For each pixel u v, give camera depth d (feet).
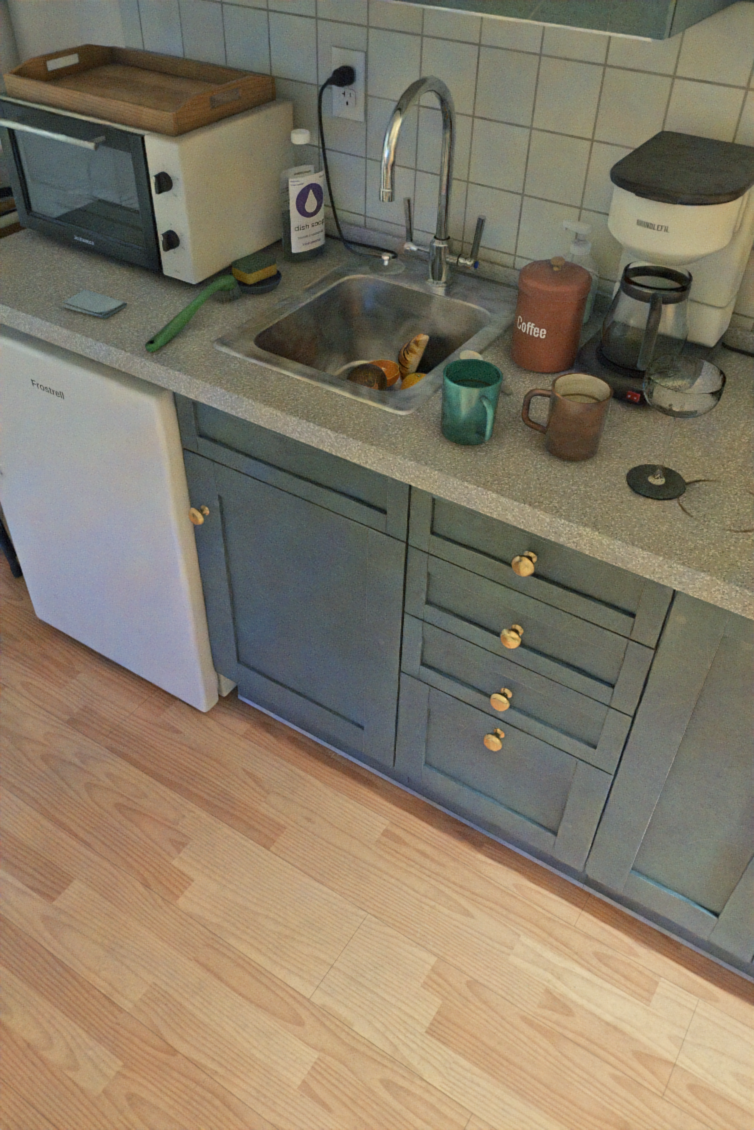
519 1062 5.041
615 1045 5.116
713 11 3.848
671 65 4.396
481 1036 5.141
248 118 5.153
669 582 3.686
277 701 6.232
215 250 5.332
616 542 3.721
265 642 5.944
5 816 6.148
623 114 4.638
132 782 6.367
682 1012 5.258
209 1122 4.795
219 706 6.888
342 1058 5.042
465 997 5.301
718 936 4.994
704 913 4.951
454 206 5.446
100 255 5.718
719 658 3.960
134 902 5.704
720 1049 5.110
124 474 5.469
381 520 4.631
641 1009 5.266
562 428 4.019
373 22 5.093
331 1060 5.033
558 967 5.442
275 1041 5.102
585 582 4.142
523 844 5.928
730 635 3.828
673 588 3.856
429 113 5.208
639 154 4.155
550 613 4.337
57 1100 4.861
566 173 4.966
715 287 4.483
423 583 4.720
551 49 4.656
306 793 6.324
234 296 5.318
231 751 6.579
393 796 6.317
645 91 4.522
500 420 4.369
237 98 5.150
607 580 4.064
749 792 4.304
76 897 5.723
